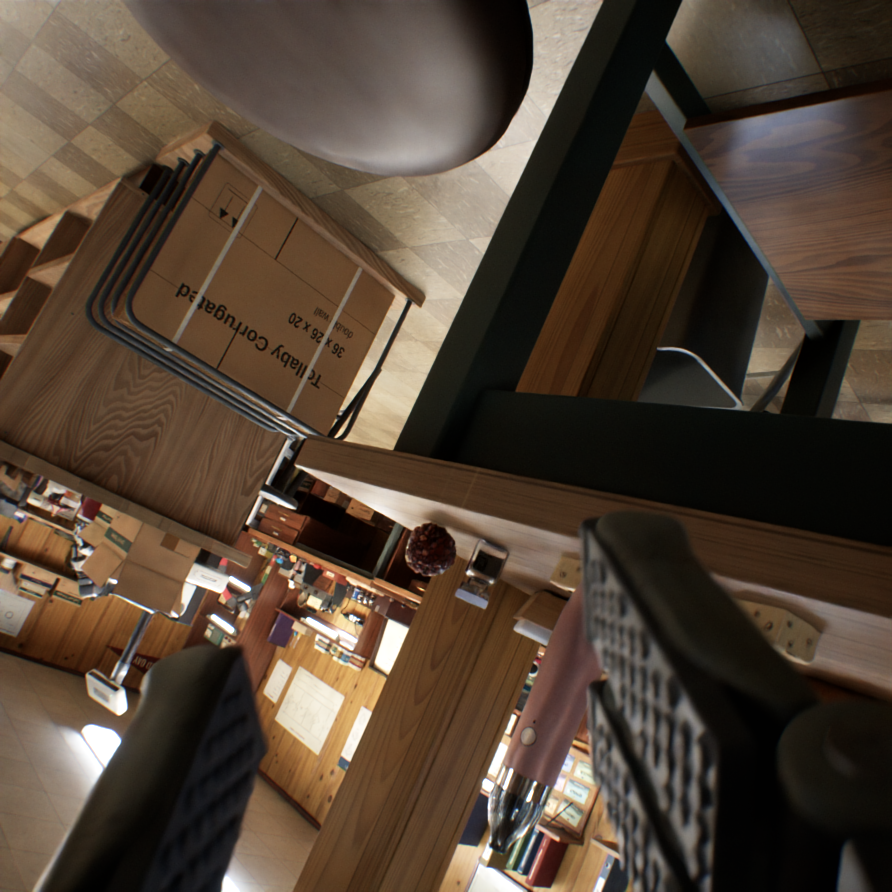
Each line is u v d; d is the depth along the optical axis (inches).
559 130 29.59
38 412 76.23
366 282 82.70
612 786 4.07
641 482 20.45
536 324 28.25
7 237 145.05
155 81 65.72
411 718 36.45
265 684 227.26
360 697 197.83
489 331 26.83
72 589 212.02
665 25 31.48
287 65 21.79
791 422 18.23
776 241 38.32
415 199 66.79
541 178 28.89
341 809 36.72
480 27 17.40
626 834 3.78
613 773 3.87
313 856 36.50
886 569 12.72
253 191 73.10
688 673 2.72
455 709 35.80
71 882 2.66
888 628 13.01
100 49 64.17
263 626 226.52
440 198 64.86
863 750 2.16
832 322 46.36
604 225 43.48
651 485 20.19
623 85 30.07
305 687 214.15
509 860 139.57
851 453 16.85
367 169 25.69
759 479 18.14
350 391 143.52
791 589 13.71
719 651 2.76
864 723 2.26
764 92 39.74
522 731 17.25
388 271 82.45
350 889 34.07
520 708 148.88
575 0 39.48
